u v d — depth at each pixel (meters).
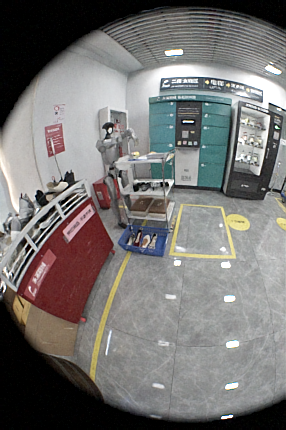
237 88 1.377
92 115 1.008
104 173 1.797
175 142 1.900
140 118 1.947
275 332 0.453
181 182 2.377
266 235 1.421
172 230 1.454
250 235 1.423
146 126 2.077
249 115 1.720
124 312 0.624
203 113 1.545
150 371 0.252
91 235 0.728
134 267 0.993
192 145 1.922
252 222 1.649
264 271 0.983
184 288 0.877
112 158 0.994
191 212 1.789
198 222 1.605
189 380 0.217
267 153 1.597
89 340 0.297
